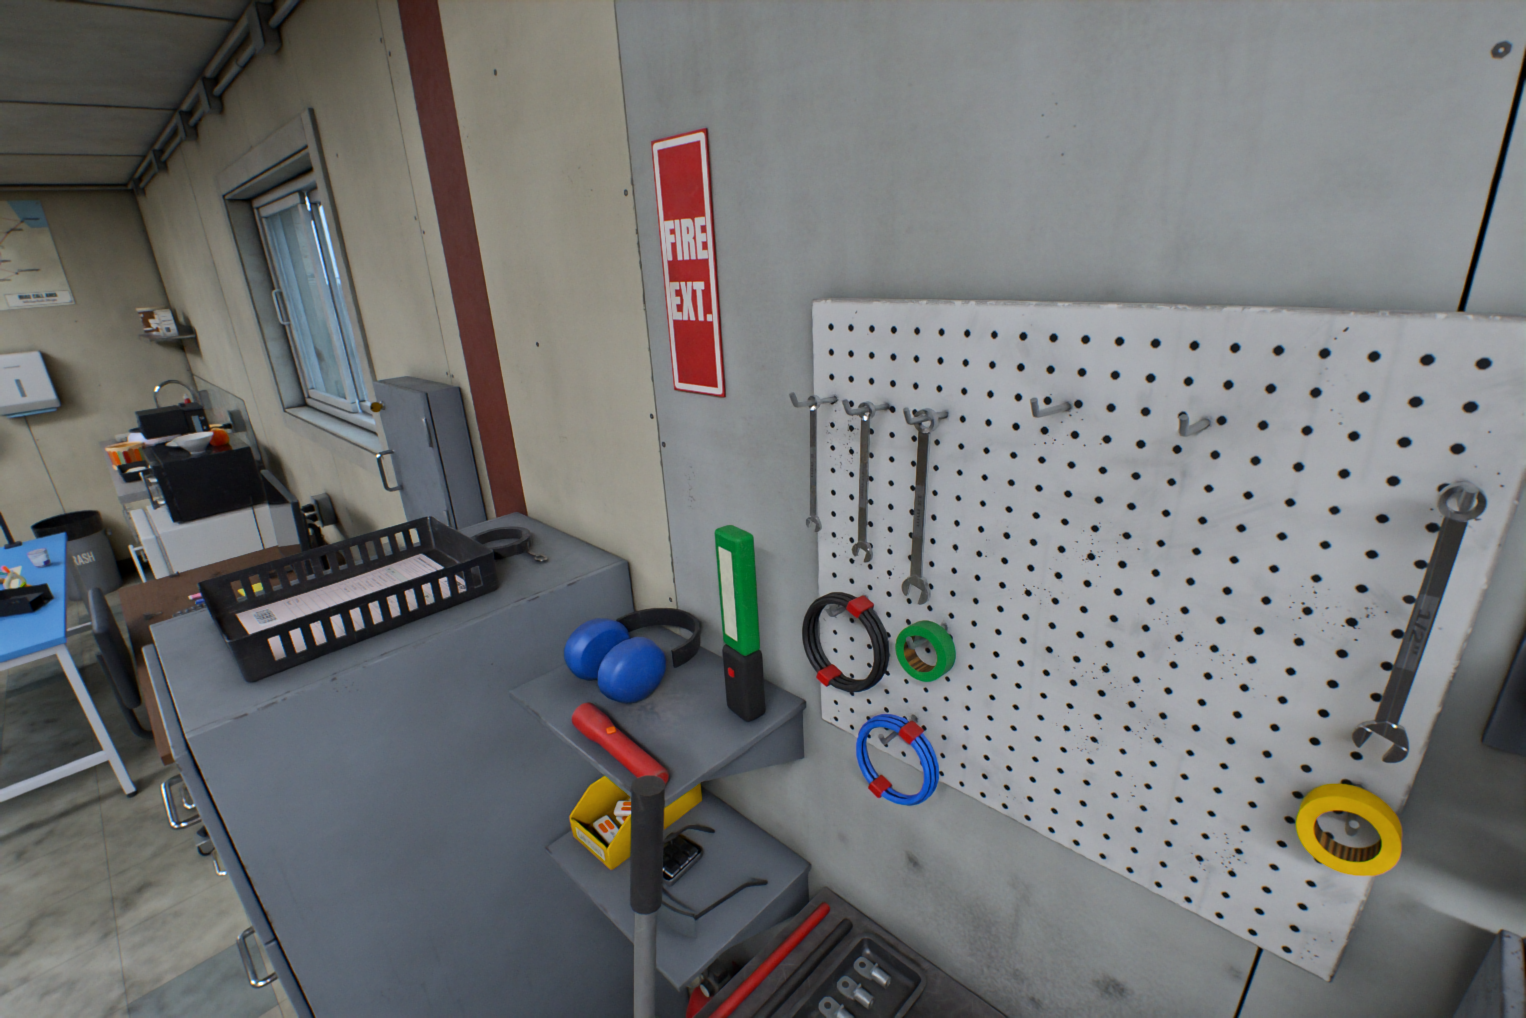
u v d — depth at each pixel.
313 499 2.578
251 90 1.864
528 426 1.260
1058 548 0.589
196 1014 1.740
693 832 1.102
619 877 1.026
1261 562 0.484
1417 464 0.408
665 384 0.938
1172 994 0.660
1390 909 0.503
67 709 3.070
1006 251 0.565
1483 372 0.375
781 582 0.890
